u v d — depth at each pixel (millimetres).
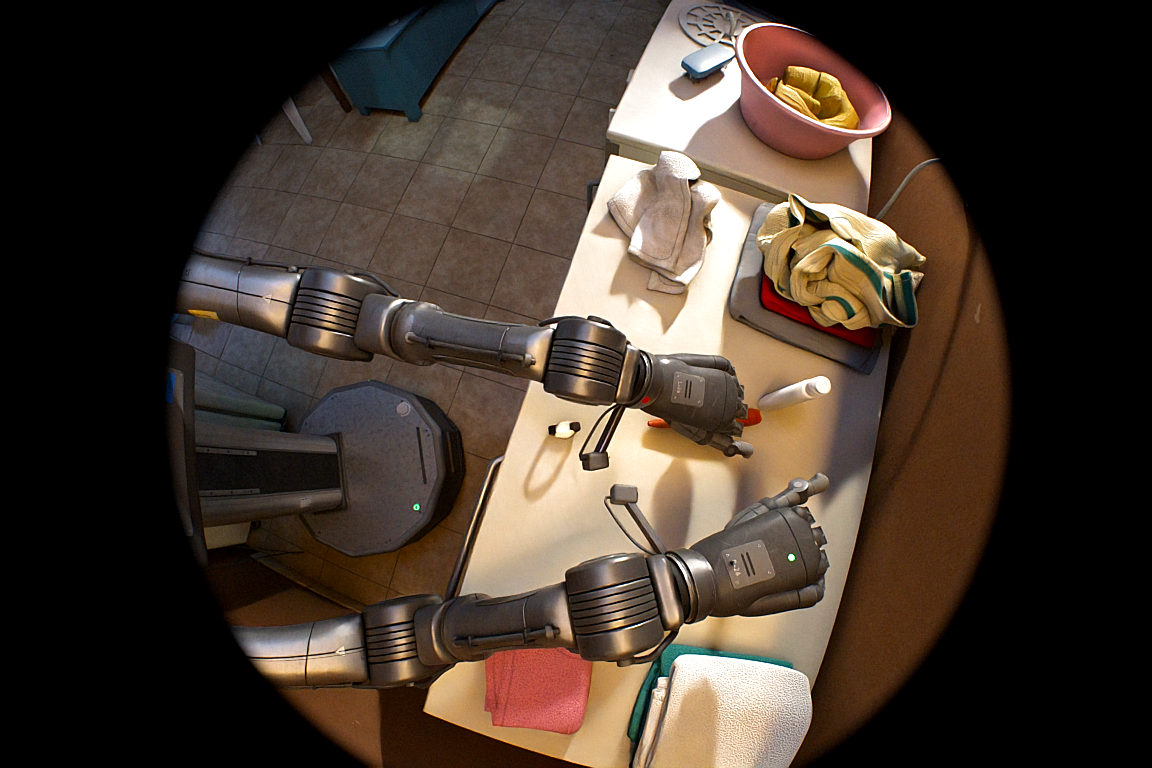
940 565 384
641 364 382
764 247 539
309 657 369
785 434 566
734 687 444
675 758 418
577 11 1827
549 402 572
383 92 1509
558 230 1581
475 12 1669
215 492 667
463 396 1465
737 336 590
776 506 364
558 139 1660
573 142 1659
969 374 421
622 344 351
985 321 403
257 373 1476
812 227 549
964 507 376
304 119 1708
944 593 360
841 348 573
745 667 459
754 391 576
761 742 422
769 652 514
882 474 545
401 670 391
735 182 707
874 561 502
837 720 433
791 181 679
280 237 1582
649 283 598
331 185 1625
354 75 1410
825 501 550
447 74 1738
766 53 662
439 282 1541
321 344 393
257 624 936
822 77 635
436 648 383
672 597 301
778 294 556
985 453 365
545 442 562
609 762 487
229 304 377
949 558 373
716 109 706
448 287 1537
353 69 1370
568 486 552
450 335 384
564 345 340
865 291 500
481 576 531
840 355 570
